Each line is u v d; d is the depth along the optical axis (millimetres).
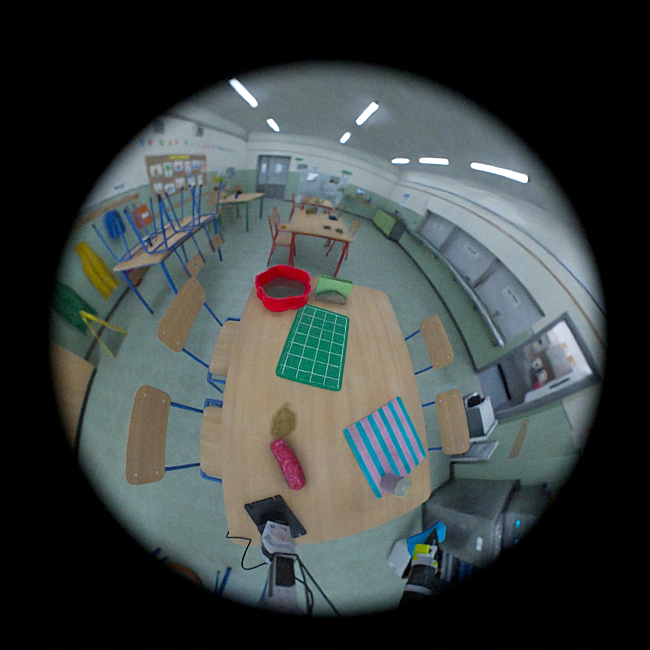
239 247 2047
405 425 501
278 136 2113
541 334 805
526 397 1111
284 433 399
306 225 1582
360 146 2481
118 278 731
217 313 1340
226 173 2262
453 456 1085
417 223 3468
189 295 514
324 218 1959
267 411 421
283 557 84
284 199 4633
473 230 1795
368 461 401
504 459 513
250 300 621
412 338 1925
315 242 2677
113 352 609
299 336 591
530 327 1001
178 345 458
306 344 581
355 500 313
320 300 724
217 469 423
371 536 552
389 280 2603
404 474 385
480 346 2010
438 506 570
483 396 1807
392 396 561
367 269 2577
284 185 4246
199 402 884
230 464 292
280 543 120
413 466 407
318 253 2438
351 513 281
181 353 1010
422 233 3523
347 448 418
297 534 202
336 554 415
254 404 420
